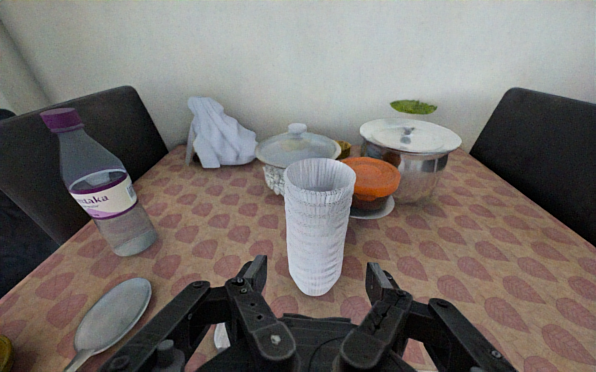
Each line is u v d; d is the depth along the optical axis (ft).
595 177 1.398
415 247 1.238
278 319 0.324
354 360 0.228
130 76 2.207
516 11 1.903
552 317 0.934
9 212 1.517
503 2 1.871
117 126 1.821
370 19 1.941
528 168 1.774
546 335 0.878
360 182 1.100
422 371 0.781
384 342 0.255
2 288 1.645
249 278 0.433
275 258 1.177
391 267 1.132
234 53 2.091
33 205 1.224
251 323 0.285
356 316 0.936
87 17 1.948
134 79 2.222
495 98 2.295
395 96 2.292
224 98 2.316
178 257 1.183
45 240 1.675
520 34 1.992
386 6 1.891
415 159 1.279
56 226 1.316
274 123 2.458
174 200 1.584
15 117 1.243
